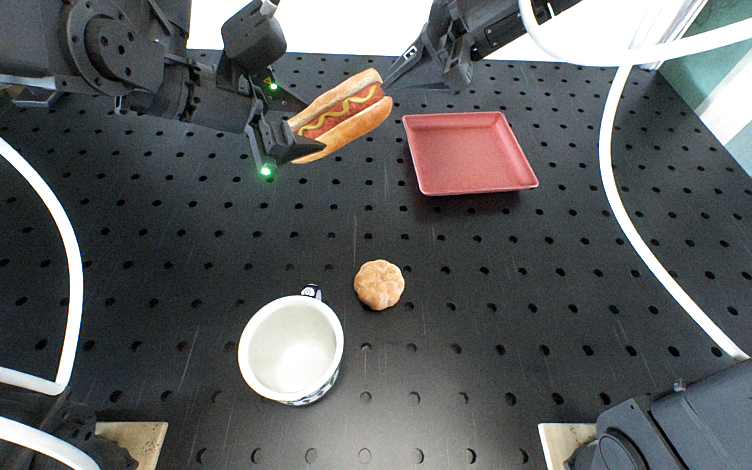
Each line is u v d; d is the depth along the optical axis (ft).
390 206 1.709
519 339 1.345
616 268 1.549
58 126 1.960
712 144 2.082
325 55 2.510
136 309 1.358
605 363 1.303
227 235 1.574
